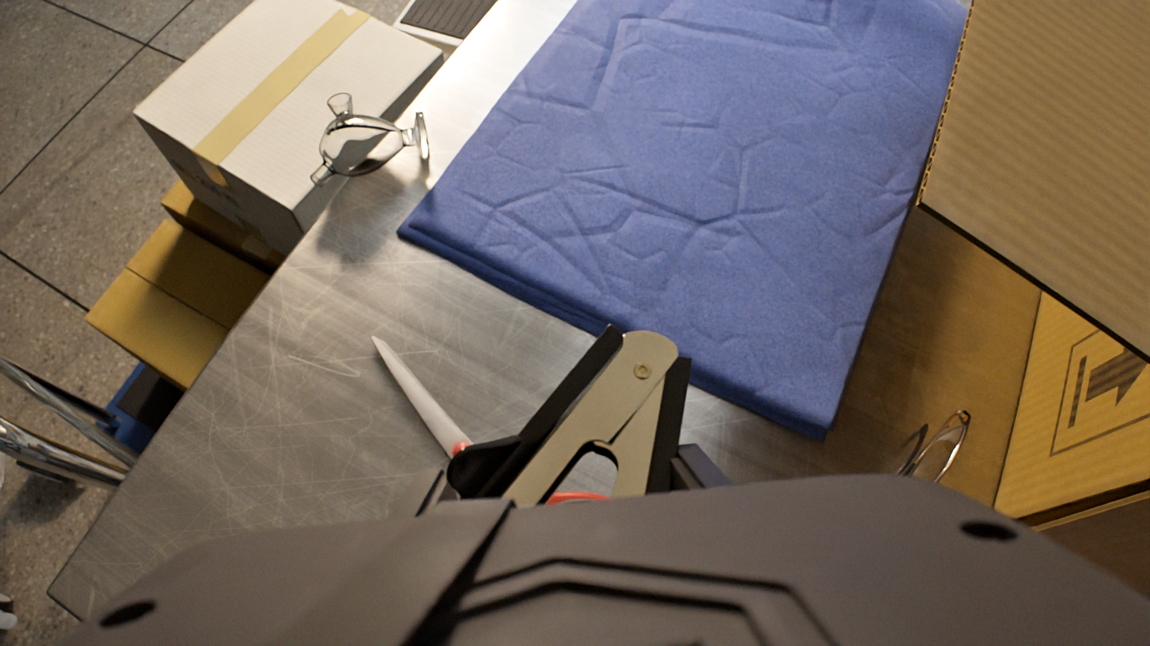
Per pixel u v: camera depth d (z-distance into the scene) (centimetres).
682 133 51.1
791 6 56.6
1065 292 22.5
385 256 46.7
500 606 5.8
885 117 52.1
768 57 54.5
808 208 48.7
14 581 119.2
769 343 43.9
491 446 14.1
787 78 53.7
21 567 120.3
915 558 5.7
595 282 45.9
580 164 49.7
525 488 14.8
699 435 42.3
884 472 41.5
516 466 14.8
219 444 41.2
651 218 48.0
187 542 38.8
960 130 23.8
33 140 161.0
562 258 46.5
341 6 93.5
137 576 37.8
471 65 53.8
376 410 42.4
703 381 43.5
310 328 44.5
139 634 5.6
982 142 23.9
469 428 42.1
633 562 6.2
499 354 44.1
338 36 91.1
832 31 55.5
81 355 138.1
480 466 14.1
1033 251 22.7
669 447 14.8
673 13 56.2
